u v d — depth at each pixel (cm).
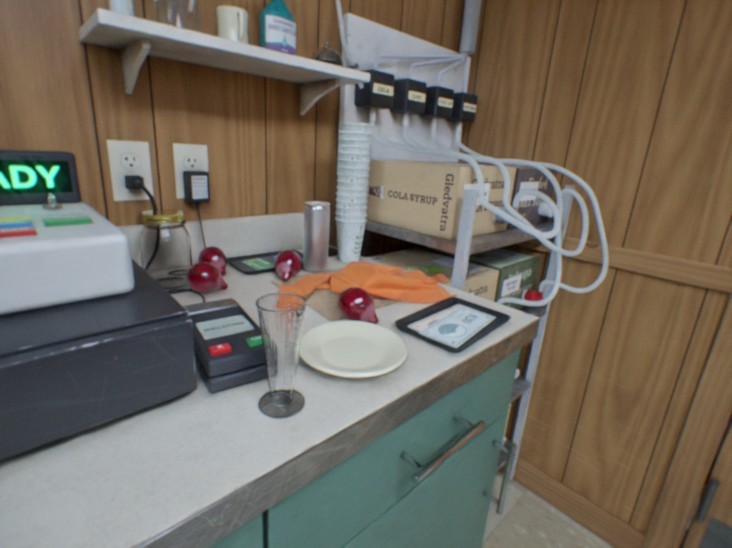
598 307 117.6
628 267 109.0
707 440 101.7
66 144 69.8
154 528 28.4
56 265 38.2
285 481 35.5
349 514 48.3
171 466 33.9
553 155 120.6
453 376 52.8
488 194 93.2
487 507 84.2
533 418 138.9
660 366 108.0
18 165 52.6
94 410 35.0
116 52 71.4
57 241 38.2
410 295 76.1
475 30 125.1
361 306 61.0
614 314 114.6
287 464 35.1
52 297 38.7
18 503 29.7
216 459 34.9
